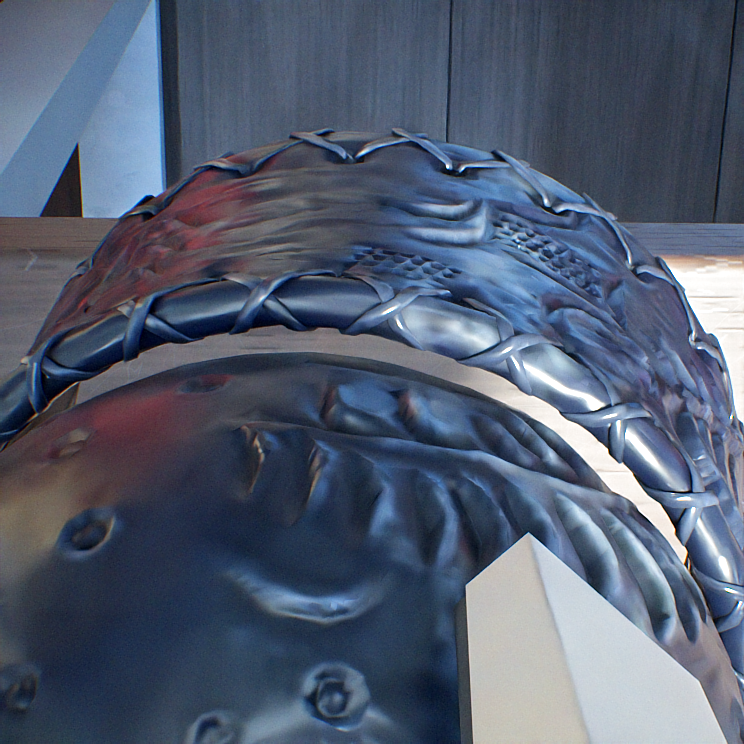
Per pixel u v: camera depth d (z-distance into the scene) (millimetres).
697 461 160
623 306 170
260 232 160
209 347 277
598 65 1013
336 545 116
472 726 100
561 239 174
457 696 113
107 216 986
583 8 997
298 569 115
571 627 102
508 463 130
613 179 1044
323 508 119
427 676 113
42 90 547
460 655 107
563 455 139
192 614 112
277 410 128
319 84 997
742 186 1056
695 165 1047
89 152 969
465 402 138
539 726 93
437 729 111
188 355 278
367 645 112
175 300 145
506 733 95
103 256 183
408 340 144
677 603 137
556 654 97
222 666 110
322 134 184
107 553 117
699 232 296
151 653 111
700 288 284
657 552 138
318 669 111
